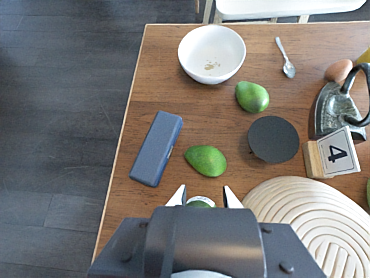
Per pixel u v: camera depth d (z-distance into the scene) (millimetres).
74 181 1153
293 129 322
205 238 90
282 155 309
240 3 538
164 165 371
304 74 431
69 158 1207
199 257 87
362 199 336
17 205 1132
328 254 247
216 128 404
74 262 1003
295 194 289
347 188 344
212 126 406
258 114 407
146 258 89
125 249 103
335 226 257
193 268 86
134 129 419
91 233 1044
